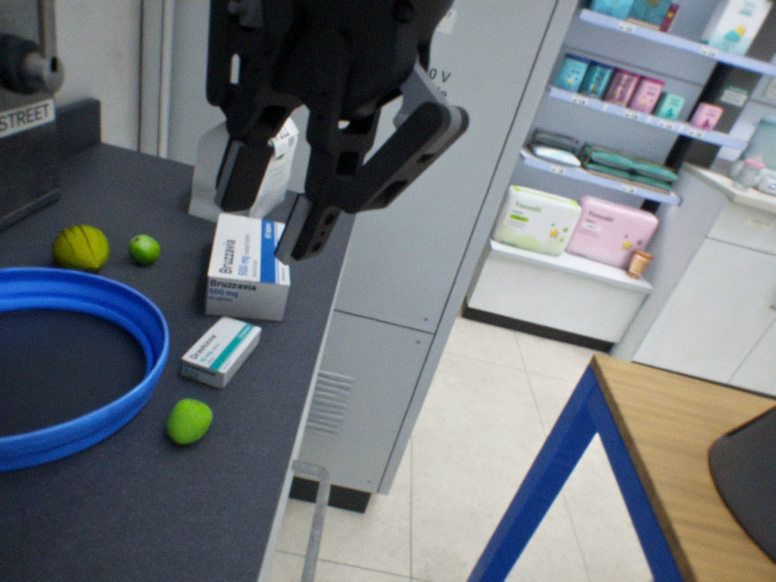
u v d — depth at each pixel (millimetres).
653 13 1915
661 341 2256
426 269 1029
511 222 2217
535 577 1371
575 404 685
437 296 1057
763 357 2269
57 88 473
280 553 1255
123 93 817
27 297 413
